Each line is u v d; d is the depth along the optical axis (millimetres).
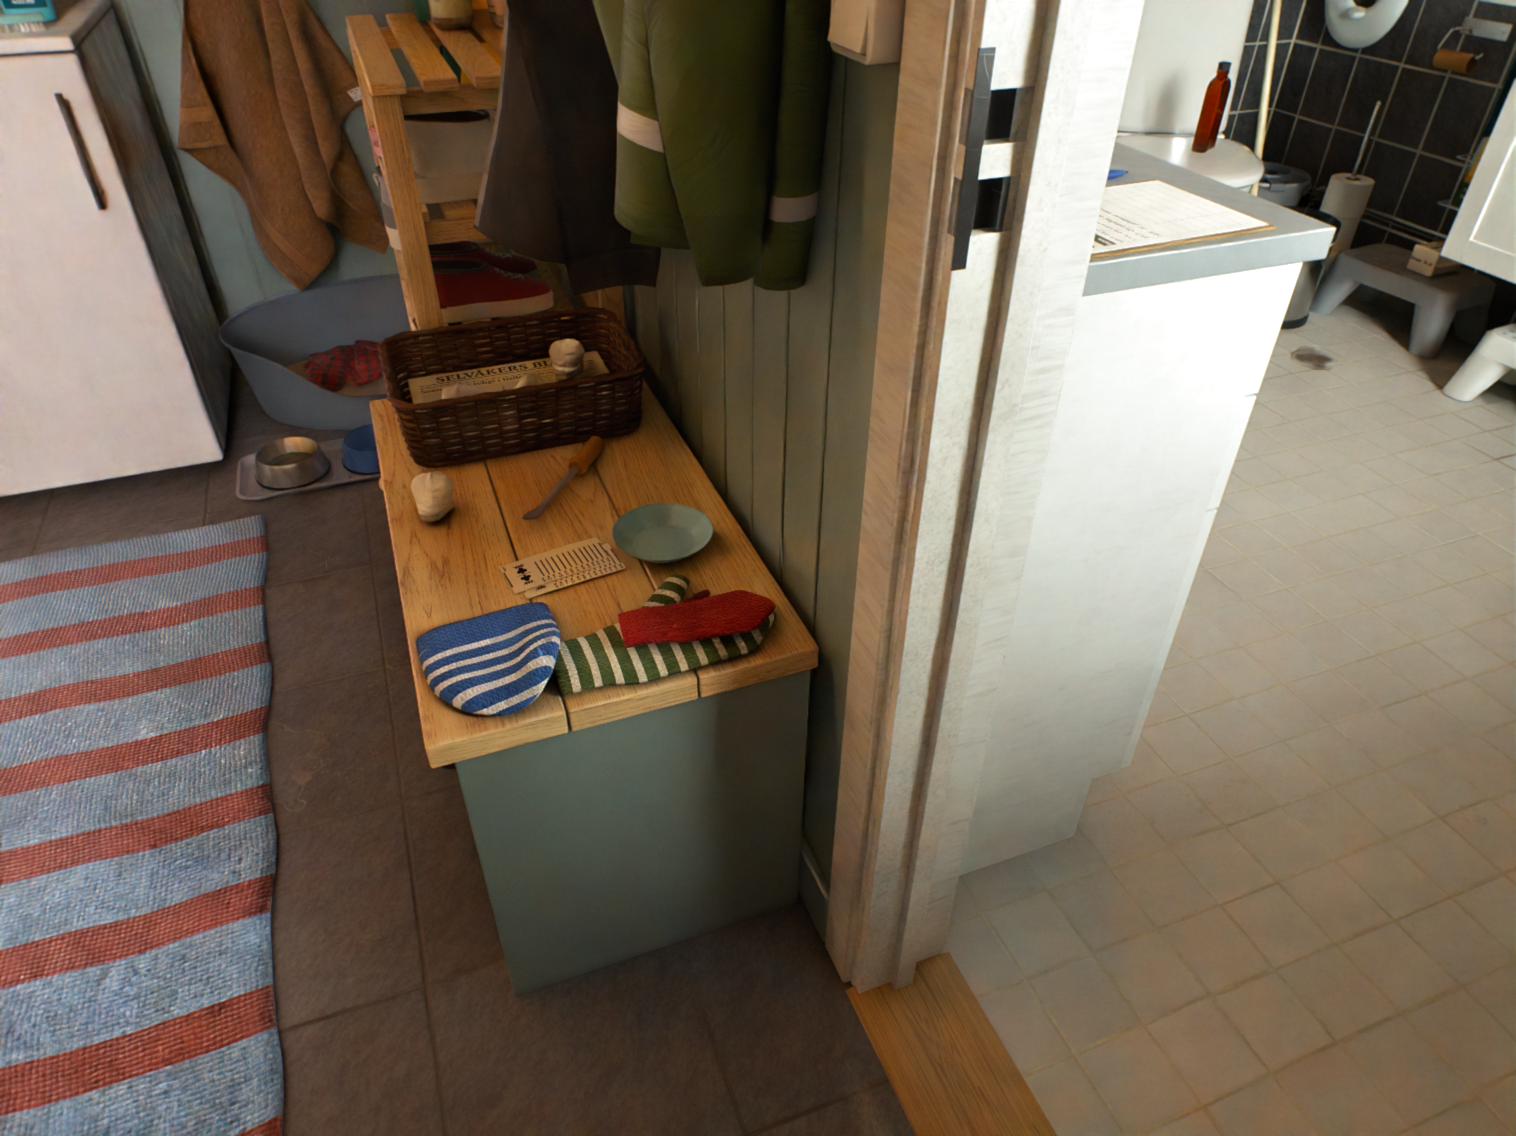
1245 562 1931
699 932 1276
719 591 1108
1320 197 3189
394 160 1305
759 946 1268
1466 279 2667
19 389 1921
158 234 1993
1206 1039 1175
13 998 1201
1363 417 2403
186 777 1474
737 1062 1150
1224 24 2701
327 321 2544
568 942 1188
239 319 2358
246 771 1482
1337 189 2926
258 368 2224
